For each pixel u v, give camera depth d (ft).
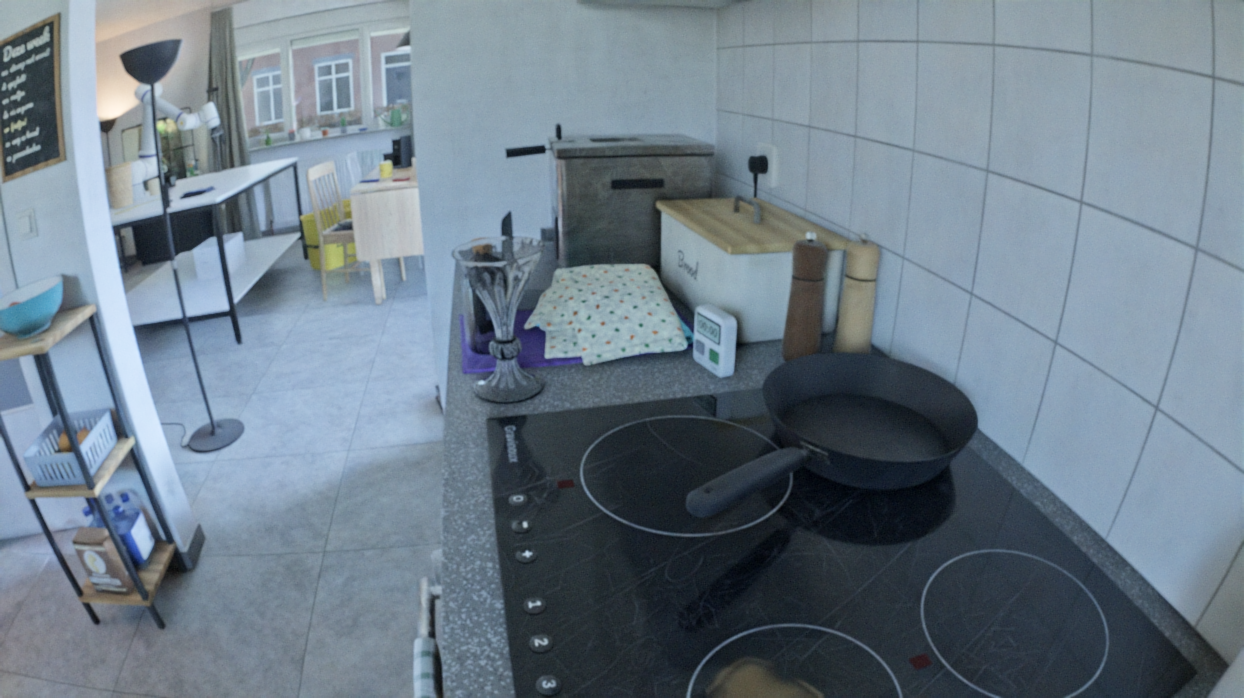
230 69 16.145
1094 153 1.529
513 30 4.256
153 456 5.072
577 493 1.995
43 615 4.368
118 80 15.761
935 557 1.644
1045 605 1.403
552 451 2.213
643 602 1.566
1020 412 2.051
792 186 3.698
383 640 4.972
